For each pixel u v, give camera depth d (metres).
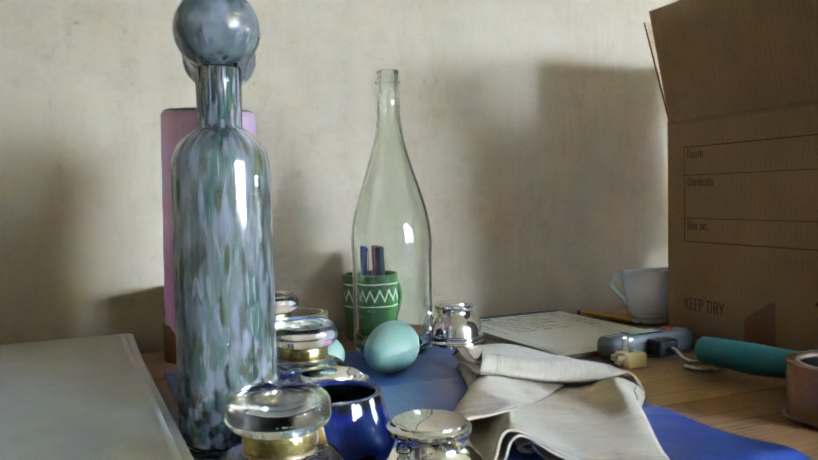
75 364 0.795
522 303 1.274
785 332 0.889
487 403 0.645
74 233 0.996
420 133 1.189
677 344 0.911
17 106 0.965
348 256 1.148
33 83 0.971
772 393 0.745
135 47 1.018
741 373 0.829
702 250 1.011
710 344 0.805
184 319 0.581
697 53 0.982
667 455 0.565
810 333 0.857
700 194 1.012
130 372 0.752
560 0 1.284
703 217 1.008
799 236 0.865
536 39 1.267
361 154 1.151
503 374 0.737
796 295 0.872
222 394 0.575
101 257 1.010
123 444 0.528
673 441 0.604
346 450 0.507
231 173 0.571
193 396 0.579
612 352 0.900
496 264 1.251
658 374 0.833
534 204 1.277
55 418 0.596
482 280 1.242
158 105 1.032
